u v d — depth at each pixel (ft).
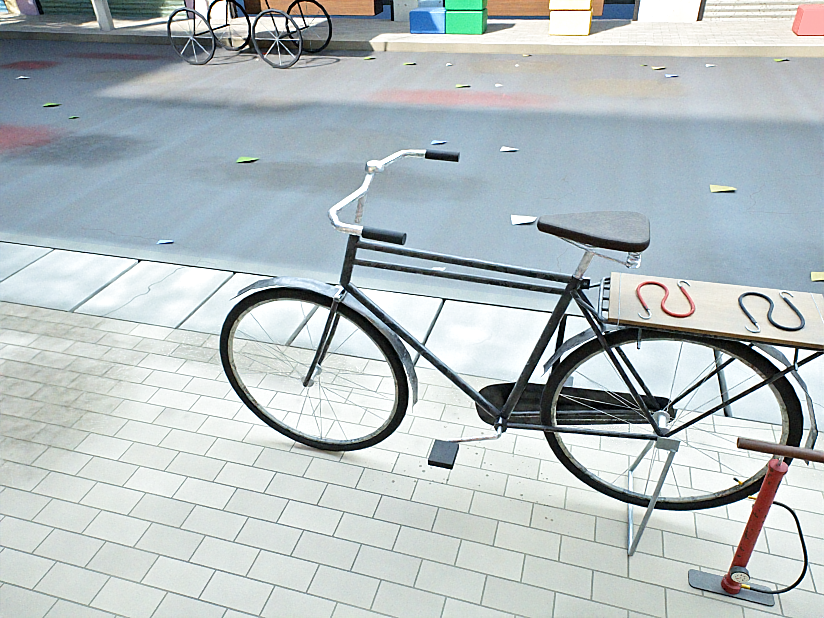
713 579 6.006
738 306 5.152
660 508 6.473
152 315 10.305
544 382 8.533
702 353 8.950
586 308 5.314
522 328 9.620
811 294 5.259
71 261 12.003
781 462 5.017
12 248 12.544
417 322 9.839
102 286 11.196
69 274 11.574
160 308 10.478
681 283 5.484
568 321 9.737
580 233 4.960
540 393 6.460
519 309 10.067
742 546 5.577
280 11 24.394
